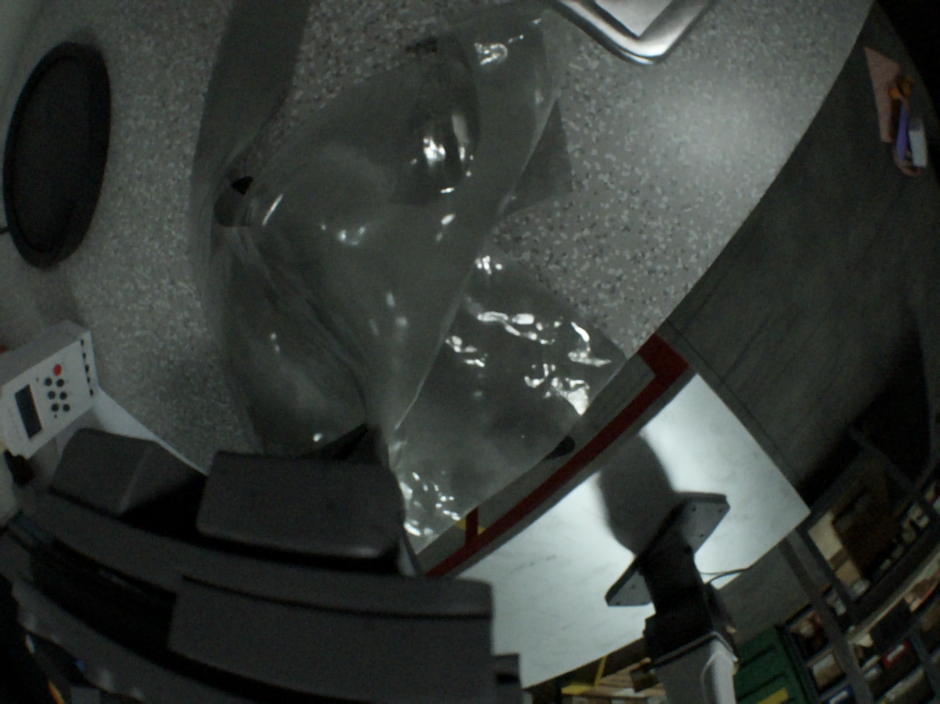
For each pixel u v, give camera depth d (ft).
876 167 2.733
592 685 4.524
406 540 0.389
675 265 0.593
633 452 1.043
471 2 0.450
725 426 1.006
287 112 0.521
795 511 1.173
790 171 2.990
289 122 0.528
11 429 0.402
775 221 3.220
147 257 0.615
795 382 3.915
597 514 1.139
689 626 0.817
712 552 1.241
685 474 1.075
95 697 0.306
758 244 3.334
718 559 1.264
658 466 1.063
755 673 6.122
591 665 4.886
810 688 4.680
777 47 0.416
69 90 0.408
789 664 5.413
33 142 0.441
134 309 0.659
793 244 3.288
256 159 0.550
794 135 0.480
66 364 0.592
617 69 0.481
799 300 3.519
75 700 0.240
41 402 0.507
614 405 4.086
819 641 5.669
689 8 0.409
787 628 6.616
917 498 2.341
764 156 0.506
